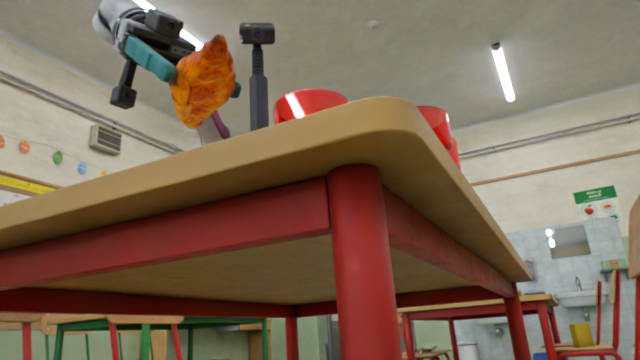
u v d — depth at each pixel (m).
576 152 5.618
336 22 4.078
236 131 6.018
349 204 0.321
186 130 5.762
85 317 2.529
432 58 4.710
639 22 4.362
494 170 6.019
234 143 0.330
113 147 4.582
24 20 3.799
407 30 4.250
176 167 0.350
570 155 5.641
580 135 5.645
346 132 0.289
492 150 6.045
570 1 4.014
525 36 4.456
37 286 0.787
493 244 0.685
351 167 0.328
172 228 0.403
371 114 0.286
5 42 3.928
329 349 6.765
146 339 2.351
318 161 0.322
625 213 5.222
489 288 0.924
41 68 4.176
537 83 5.336
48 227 0.439
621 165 5.360
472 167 6.163
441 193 0.416
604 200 5.350
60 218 0.413
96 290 0.884
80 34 4.009
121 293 0.952
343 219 0.320
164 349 4.329
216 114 1.024
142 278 0.778
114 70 4.549
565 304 4.966
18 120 3.887
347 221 0.318
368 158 0.323
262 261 0.695
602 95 5.643
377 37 4.321
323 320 6.821
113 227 0.438
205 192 0.370
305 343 6.642
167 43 0.549
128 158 4.850
